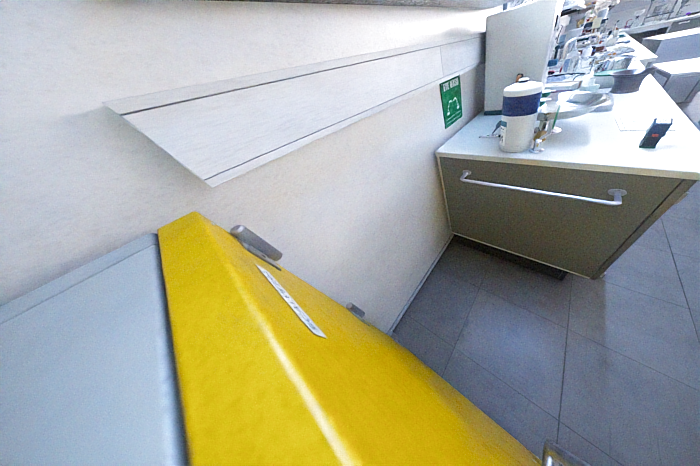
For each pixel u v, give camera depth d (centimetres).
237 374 8.5
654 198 51.4
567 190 62.7
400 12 52.2
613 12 340.3
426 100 71.6
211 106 25.4
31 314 14.7
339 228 53.7
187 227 20.9
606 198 57.9
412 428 11.1
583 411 63.2
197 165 25.7
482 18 91.2
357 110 43.2
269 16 31.4
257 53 31.3
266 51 32.2
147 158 25.3
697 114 193.9
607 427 59.8
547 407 65.4
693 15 273.9
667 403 61.0
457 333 87.7
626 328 77.1
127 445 7.3
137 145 24.5
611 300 85.6
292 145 34.3
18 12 17.7
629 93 88.2
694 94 211.7
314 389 7.8
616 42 221.0
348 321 32.0
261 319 10.5
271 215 38.9
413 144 71.8
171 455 6.9
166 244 18.9
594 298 87.5
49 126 20.0
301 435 6.6
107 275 16.7
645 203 53.3
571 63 141.4
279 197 39.3
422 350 85.3
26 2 17.9
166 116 22.7
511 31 77.4
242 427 7.1
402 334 91.9
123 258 18.6
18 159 19.2
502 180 73.8
